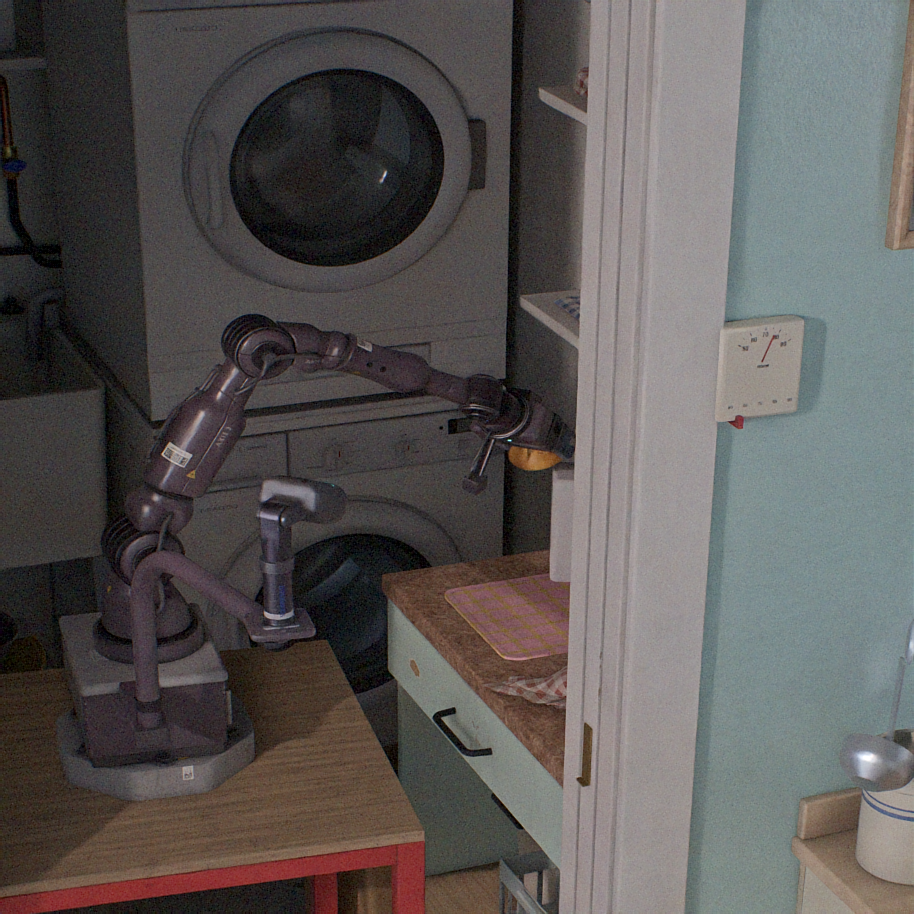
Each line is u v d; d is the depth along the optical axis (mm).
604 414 2385
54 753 2960
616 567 2429
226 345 2752
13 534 3957
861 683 2631
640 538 2389
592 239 2334
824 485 2477
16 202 4135
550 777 2786
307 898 3782
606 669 2502
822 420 2436
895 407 2468
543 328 3934
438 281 3857
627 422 2339
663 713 2510
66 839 2776
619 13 2188
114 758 2843
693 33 2146
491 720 2930
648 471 2354
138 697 2677
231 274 3698
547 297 3311
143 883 2737
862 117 2283
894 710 2594
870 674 2631
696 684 2511
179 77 3515
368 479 3977
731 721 2577
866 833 2608
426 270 3838
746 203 2274
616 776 2545
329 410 3884
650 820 2574
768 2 2182
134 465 3925
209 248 3663
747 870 2693
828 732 2645
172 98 3526
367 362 2810
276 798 2879
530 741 2816
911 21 2247
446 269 3853
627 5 2171
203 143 3516
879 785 2433
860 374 2428
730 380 2334
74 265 4056
